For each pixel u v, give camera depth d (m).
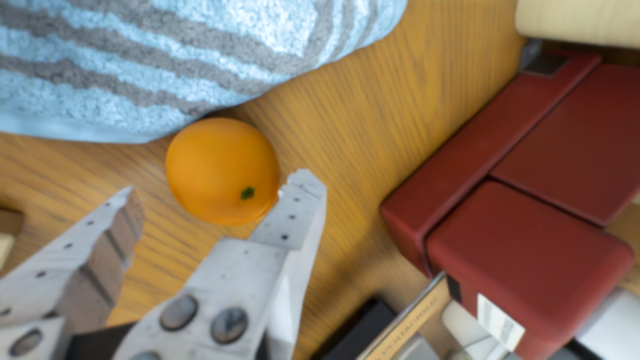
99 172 0.122
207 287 0.054
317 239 0.101
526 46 0.261
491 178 0.245
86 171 0.119
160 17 0.104
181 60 0.110
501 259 0.187
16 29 0.075
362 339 0.315
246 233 0.185
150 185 0.136
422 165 0.260
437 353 0.793
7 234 0.101
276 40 0.116
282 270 0.059
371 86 0.184
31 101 0.090
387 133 0.215
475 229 0.205
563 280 0.167
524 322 0.167
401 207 0.242
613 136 0.208
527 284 0.173
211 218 0.113
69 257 0.073
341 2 0.126
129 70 0.104
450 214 0.224
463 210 0.218
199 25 0.109
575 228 0.180
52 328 0.051
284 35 0.117
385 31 0.153
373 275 0.322
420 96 0.216
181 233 0.158
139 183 0.133
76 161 0.115
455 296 0.249
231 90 0.117
